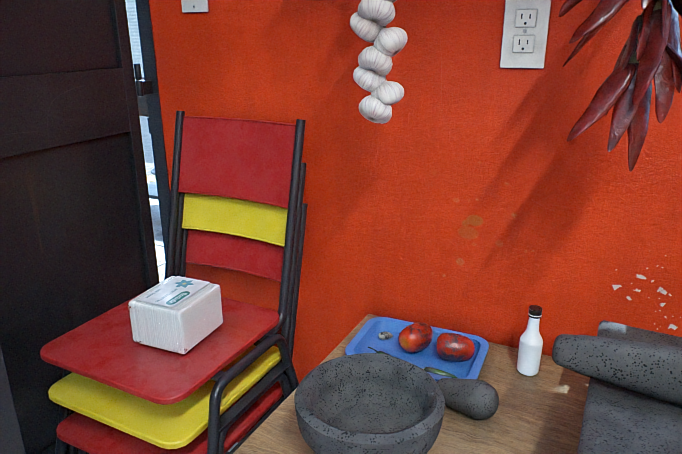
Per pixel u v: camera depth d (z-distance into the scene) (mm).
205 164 1233
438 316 1152
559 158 953
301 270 1282
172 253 1273
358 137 1116
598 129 912
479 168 1022
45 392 1202
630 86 689
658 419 651
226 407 1002
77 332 1073
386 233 1151
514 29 921
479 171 1024
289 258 1131
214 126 1218
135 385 911
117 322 1108
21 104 1052
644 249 934
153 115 1347
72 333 1069
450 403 891
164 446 911
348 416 805
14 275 1098
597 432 601
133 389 903
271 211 1187
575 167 946
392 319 1145
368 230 1169
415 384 806
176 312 963
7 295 1090
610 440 586
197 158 1238
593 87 898
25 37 1051
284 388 1148
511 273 1053
